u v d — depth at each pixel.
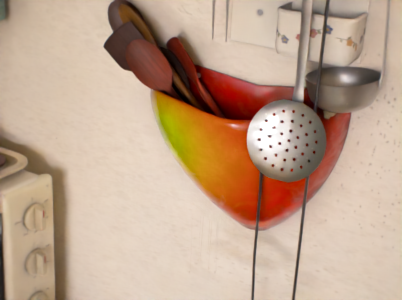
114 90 1.158
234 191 1.038
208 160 1.022
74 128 1.216
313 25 0.928
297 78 0.929
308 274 1.114
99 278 1.299
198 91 1.086
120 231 1.244
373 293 1.077
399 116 0.976
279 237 1.115
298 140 0.937
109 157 1.204
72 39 1.161
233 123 0.983
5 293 1.180
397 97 0.969
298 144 0.937
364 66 0.975
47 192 1.186
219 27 1.046
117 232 1.248
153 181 1.182
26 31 1.195
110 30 1.126
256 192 1.027
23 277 1.192
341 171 1.037
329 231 1.075
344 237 1.068
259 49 1.031
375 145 1.003
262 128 0.950
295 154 0.939
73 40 1.161
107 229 1.255
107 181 1.222
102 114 1.183
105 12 1.119
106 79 1.158
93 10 1.127
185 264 1.208
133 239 1.238
